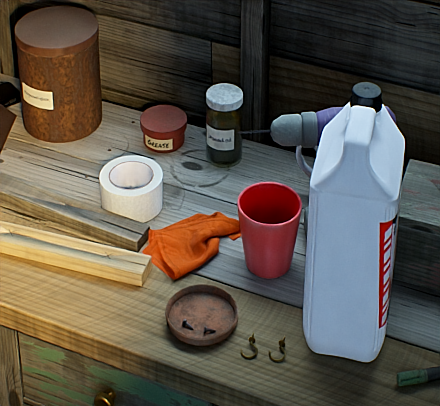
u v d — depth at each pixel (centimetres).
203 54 199.4
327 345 148.6
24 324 159.0
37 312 157.8
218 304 158.9
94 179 186.0
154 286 162.8
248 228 160.3
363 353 147.8
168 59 203.5
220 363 149.4
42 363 165.1
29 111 194.8
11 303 159.4
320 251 143.0
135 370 152.7
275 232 158.7
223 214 175.1
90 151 193.3
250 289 162.5
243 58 190.4
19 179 181.7
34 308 158.5
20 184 180.5
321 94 192.0
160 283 163.4
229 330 152.8
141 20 203.1
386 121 148.6
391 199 138.3
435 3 175.8
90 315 157.3
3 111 184.4
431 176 167.7
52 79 189.5
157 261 167.5
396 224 142.1
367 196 137.5
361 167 136.5
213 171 188.4
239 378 147.1
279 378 147.1
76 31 191.8
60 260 165.6
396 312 158.4
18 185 180.3
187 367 148.7
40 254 166.4
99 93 198.3
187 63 201.9
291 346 152.3
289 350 151.6
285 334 154.3
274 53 193.4
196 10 196.5
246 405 146.0
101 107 200.9
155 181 176.2
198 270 166.0
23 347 165.5
